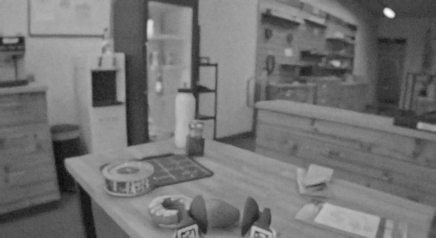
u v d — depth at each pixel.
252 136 4.207
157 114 2.924
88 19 2.278
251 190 0.717
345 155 1.288
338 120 1.279
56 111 2.266
